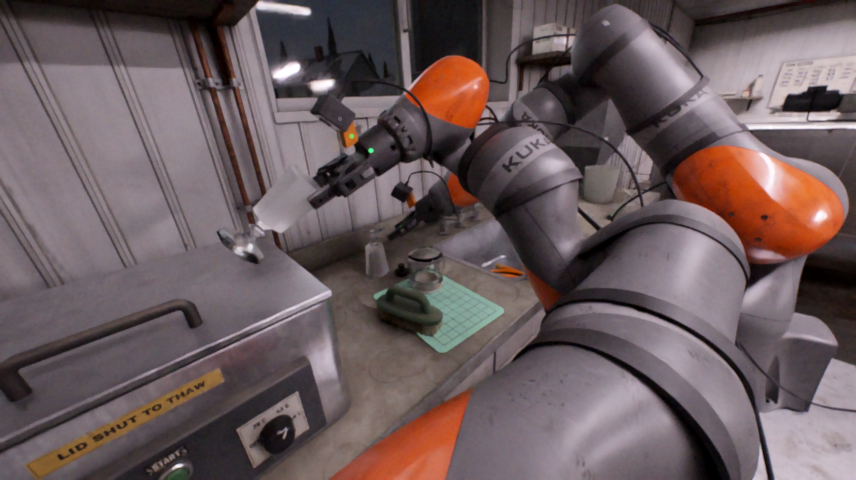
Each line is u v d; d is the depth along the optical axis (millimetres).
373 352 649
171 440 323
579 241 411
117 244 687
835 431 515
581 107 689
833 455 482
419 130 481
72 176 619
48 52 562
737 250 273
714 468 150
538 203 396
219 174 787
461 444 123
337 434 486
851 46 3130
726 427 154
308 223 990
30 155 577
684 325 192
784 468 469
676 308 201
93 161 634
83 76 597
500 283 871
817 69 3313
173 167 724
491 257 1407
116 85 630
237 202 835
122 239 691
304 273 478
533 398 146
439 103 478
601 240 351
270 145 856
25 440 262
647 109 564
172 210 740
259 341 380
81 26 581
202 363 341
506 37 1469
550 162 396
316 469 439
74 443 282
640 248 275
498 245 1429
